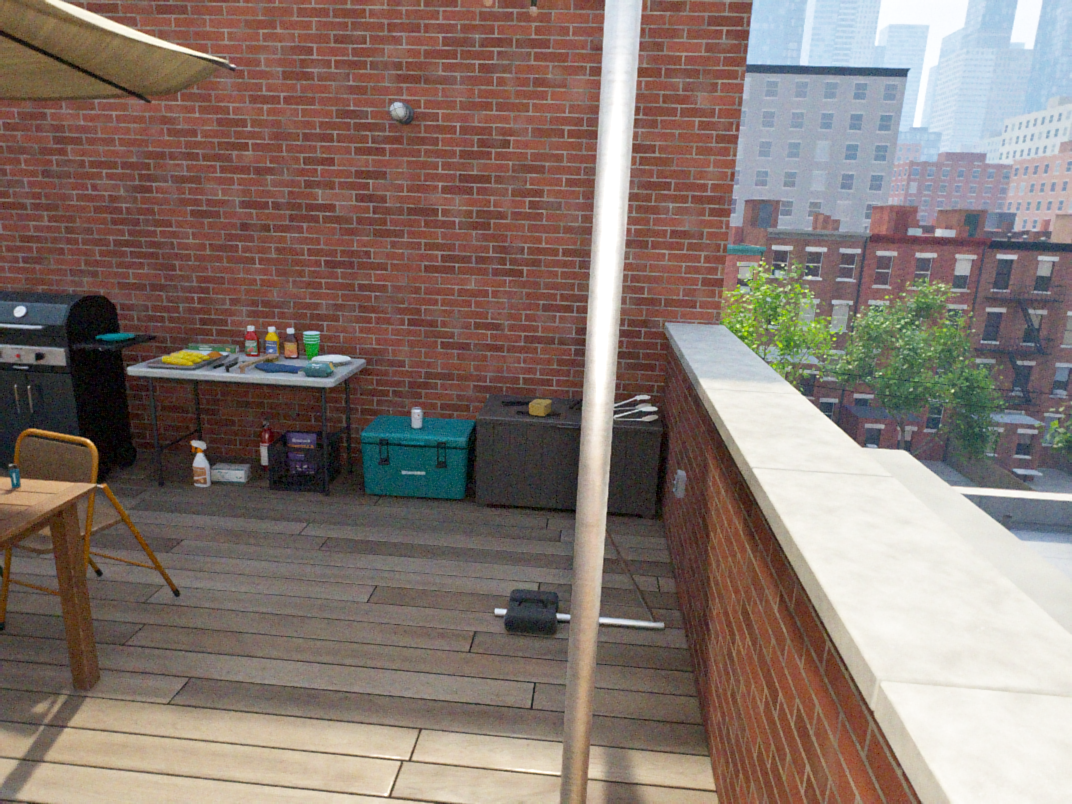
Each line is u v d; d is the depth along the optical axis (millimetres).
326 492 4171
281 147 4243
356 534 3715
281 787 2090
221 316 4541
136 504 3971
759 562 1797
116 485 4217
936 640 1083
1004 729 895
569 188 4160
